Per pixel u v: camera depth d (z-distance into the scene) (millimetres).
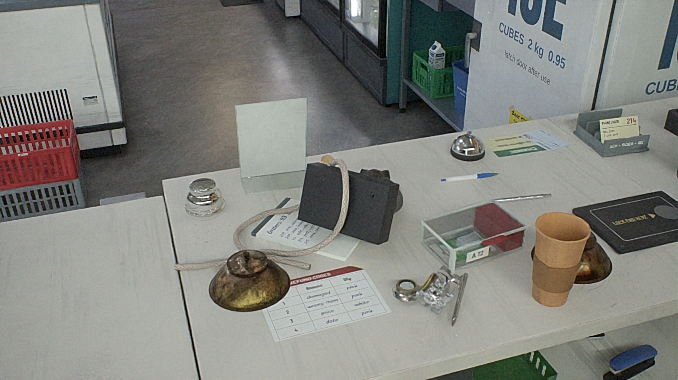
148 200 1496
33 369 1067
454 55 3911
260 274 1195
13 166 3175
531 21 2332
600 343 1665
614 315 1163
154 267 1289
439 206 1463
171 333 1134
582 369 1592
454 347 1099
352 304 1190
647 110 1873
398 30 3863
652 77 2153
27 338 1127
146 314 1175
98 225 1413
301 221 1403
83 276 1267
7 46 3165
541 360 1546
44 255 1325
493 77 2646
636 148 1660
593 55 2070
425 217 1427
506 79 2556
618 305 1183
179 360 1081
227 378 1047
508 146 1696
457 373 1138
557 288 1151
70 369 1067
